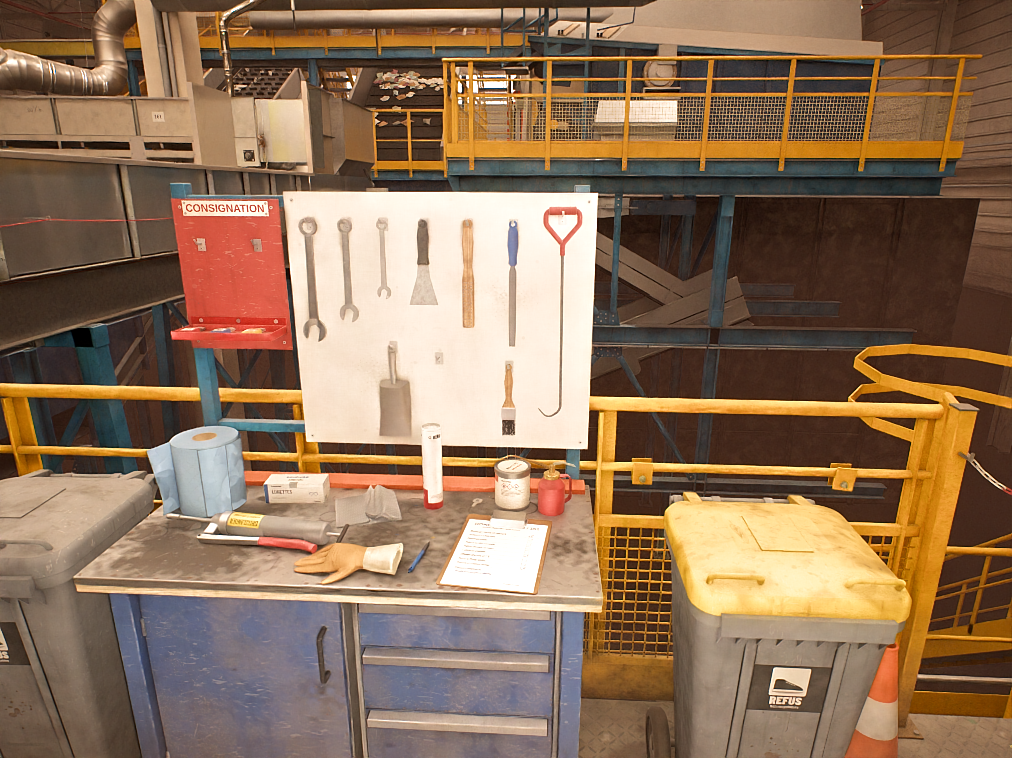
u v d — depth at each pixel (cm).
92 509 171.5
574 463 191.5
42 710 170.3
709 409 193.4
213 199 174.8
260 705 162.6
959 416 183.5
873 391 275.5
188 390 202.3
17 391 205.0
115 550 156.6
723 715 152.7
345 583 143.9
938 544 195.2
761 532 158.2
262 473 195.6
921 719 219.4
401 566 150.5
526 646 153.6
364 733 164.1
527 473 174.3
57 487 180.8
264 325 183.9
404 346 182.2
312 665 158.1
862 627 136.8
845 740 153.8
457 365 182.9
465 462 202.3
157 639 158.5
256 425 194.5
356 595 142.9
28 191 342.8
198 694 162.7
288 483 179.0
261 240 177.2
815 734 153.2
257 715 163.6
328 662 157.5
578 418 185.4
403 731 163.1
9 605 157.3
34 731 173.3
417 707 160.7
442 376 184.1
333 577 144.1
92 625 169.8
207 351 188.5
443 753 164.5
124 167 413.0
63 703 169.2
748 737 154.9
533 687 156.9
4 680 166.6
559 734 157.0
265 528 159.0
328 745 165.1
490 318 178.4
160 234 459.0
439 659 152.6
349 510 175.8
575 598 139.8
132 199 419.4
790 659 145.3
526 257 173.0
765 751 156.3
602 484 204.8
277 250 177.8
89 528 164.7
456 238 172.6
